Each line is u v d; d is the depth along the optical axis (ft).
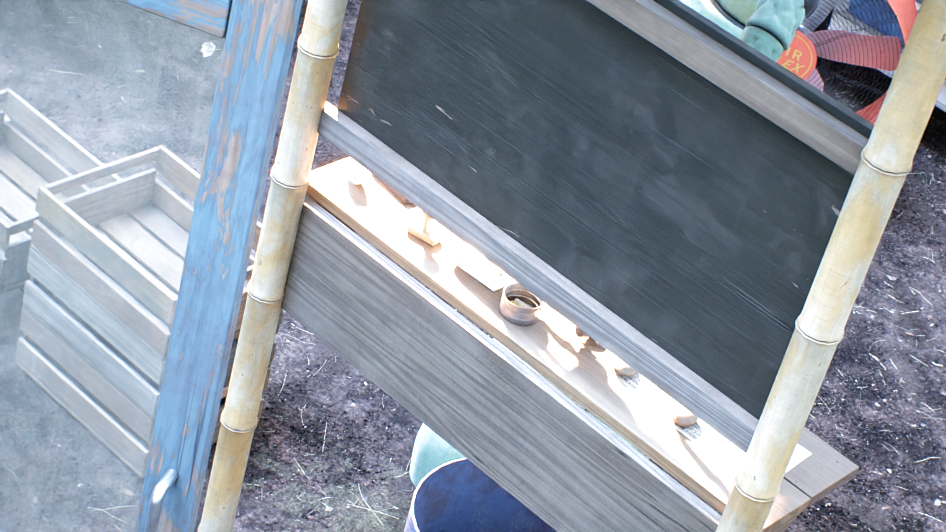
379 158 12.765
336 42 12.708
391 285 13.065
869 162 10.259
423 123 12.561
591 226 11.917
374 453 16.219
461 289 12.901
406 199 13.454
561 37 11.644
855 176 10.395
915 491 17.314
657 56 11.239
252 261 15.547
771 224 11.071
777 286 11.167
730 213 11.230
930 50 9.862
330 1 12.487
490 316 12.754
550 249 12.181
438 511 14.560
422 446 15.838
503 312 12.751
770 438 11.205
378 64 12.664
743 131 11.010
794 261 11.043
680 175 11.379
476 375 12.800
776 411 11.115
